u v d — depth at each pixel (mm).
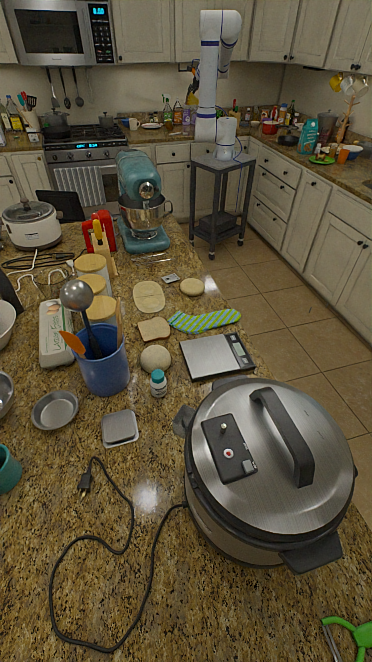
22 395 901
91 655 536
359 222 2054
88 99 3114
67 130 2908
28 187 2902
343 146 2491
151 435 814
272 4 2702
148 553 635
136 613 572
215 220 2813
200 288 1234
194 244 3338
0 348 991
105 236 1294
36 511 688
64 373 958
